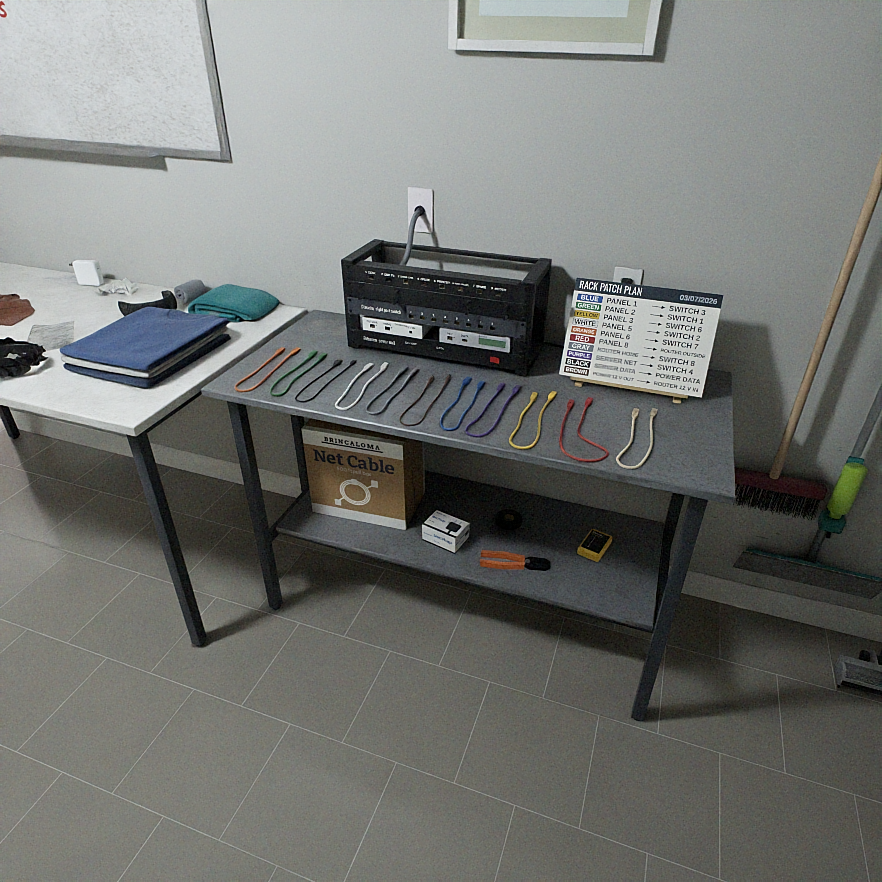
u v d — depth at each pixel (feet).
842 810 4.961
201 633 6.161
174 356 5.324
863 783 5.139
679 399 4.990
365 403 4.956
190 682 5.887
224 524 7.734
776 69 4.312
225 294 6.435
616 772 5.203
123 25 5.691
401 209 5.724
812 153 4.482
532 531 6.183
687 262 5.132
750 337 5.263
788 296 5.006
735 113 4.516
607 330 5.137
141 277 7.179
